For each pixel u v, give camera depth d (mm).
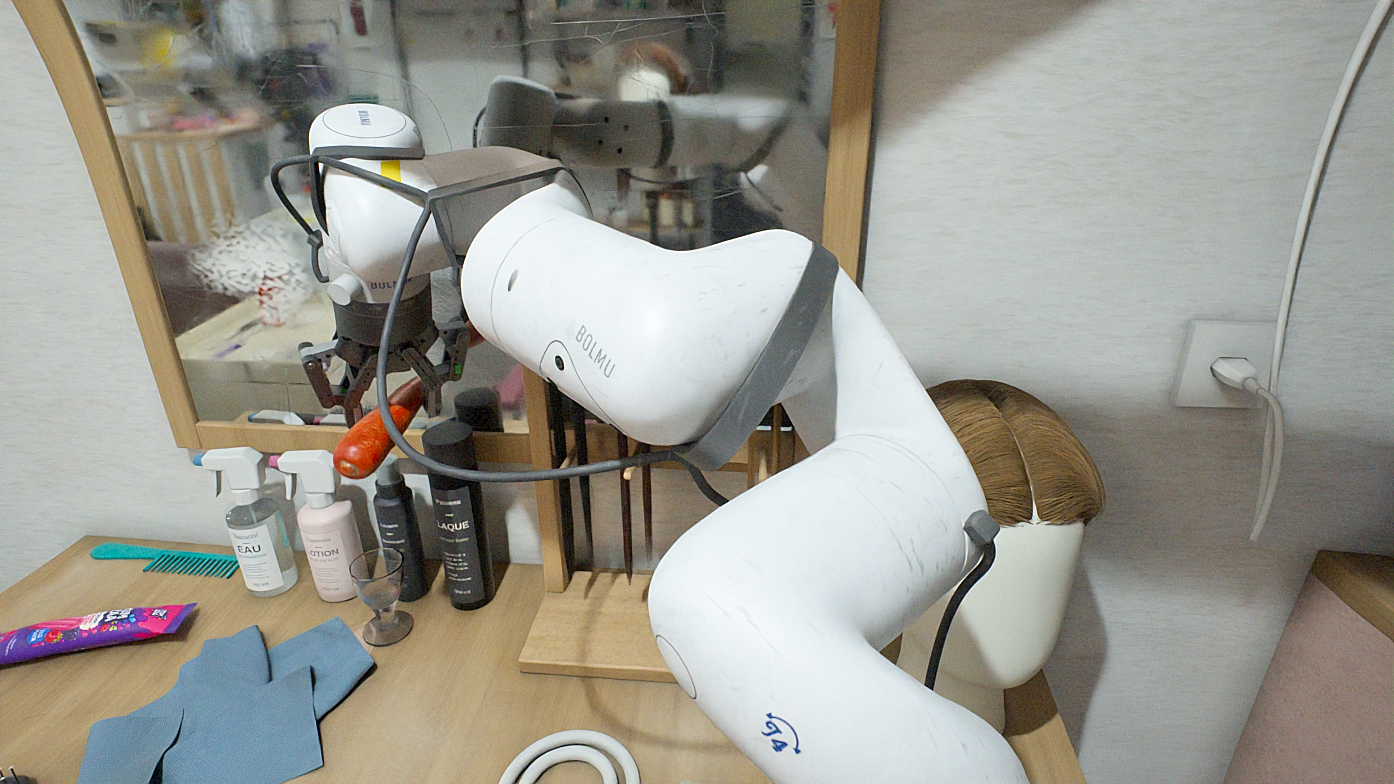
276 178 524
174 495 953
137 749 687
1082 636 894
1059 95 656
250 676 750
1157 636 884
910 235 720
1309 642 825
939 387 638
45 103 756
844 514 299
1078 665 913
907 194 705
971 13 638
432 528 930
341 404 664
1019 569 554
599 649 782
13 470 964
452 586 850
